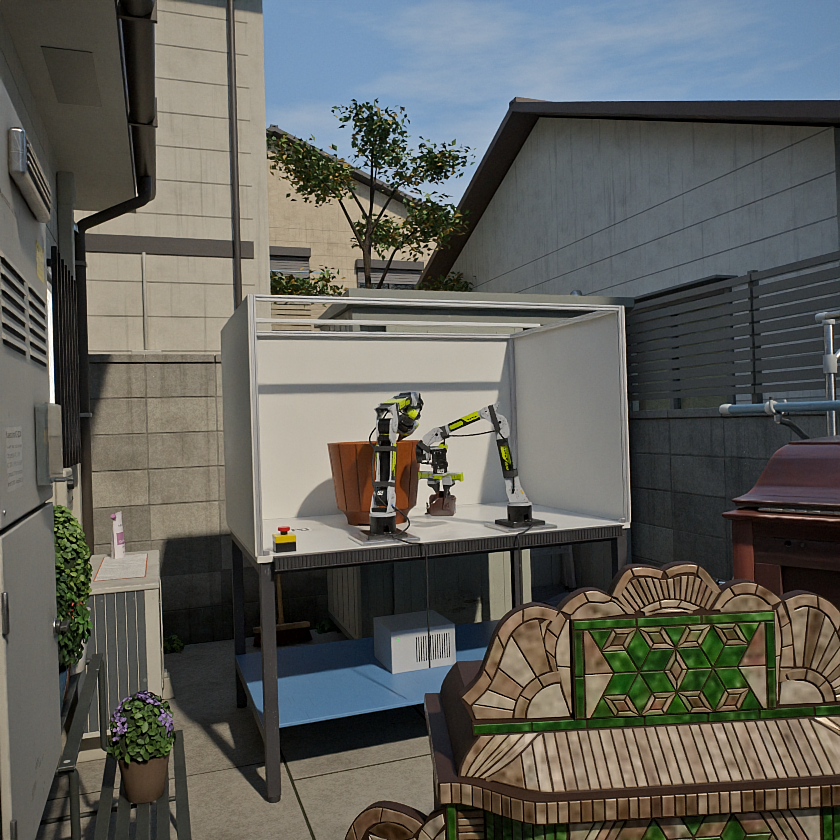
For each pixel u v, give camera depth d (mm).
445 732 755
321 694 2665
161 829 1642
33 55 2501
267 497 3266
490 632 3378
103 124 3092
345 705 2554
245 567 4239
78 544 1943
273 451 3278
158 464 4085
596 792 623
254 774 2553
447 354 3577
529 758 647
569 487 3232
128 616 2670
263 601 2351
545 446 3418
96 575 2855
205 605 4159
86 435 3820
